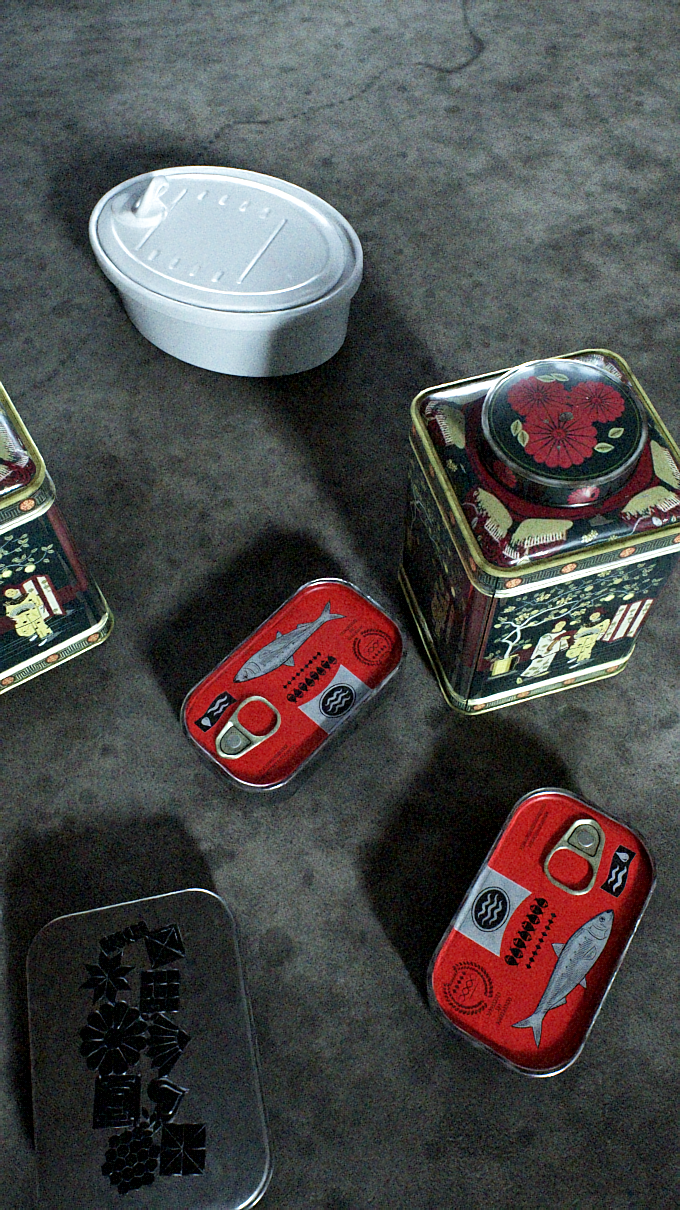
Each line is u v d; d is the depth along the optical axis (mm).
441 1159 356
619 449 337
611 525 341
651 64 684
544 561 340
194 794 429
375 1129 362
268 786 399
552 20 715
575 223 605
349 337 563
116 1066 352
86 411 541
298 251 519
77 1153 339
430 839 415
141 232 531
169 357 560
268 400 541
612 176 626
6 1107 369
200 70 699
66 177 644
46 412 542
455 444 360
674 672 450
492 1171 354
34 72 705
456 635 399
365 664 430
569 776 427
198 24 728
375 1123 363
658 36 701
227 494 510
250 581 482
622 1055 371
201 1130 341
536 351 552
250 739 413
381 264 592
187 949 372
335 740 422
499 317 567
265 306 500
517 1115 362
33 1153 362
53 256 606
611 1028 376
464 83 680
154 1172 335
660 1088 365
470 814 420
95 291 589
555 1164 354
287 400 540
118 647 466
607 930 370
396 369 549
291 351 527
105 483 516
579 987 360
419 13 725
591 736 436
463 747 435
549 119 657
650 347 551
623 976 385
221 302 502
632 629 412
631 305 568
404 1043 376
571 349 552
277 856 414
